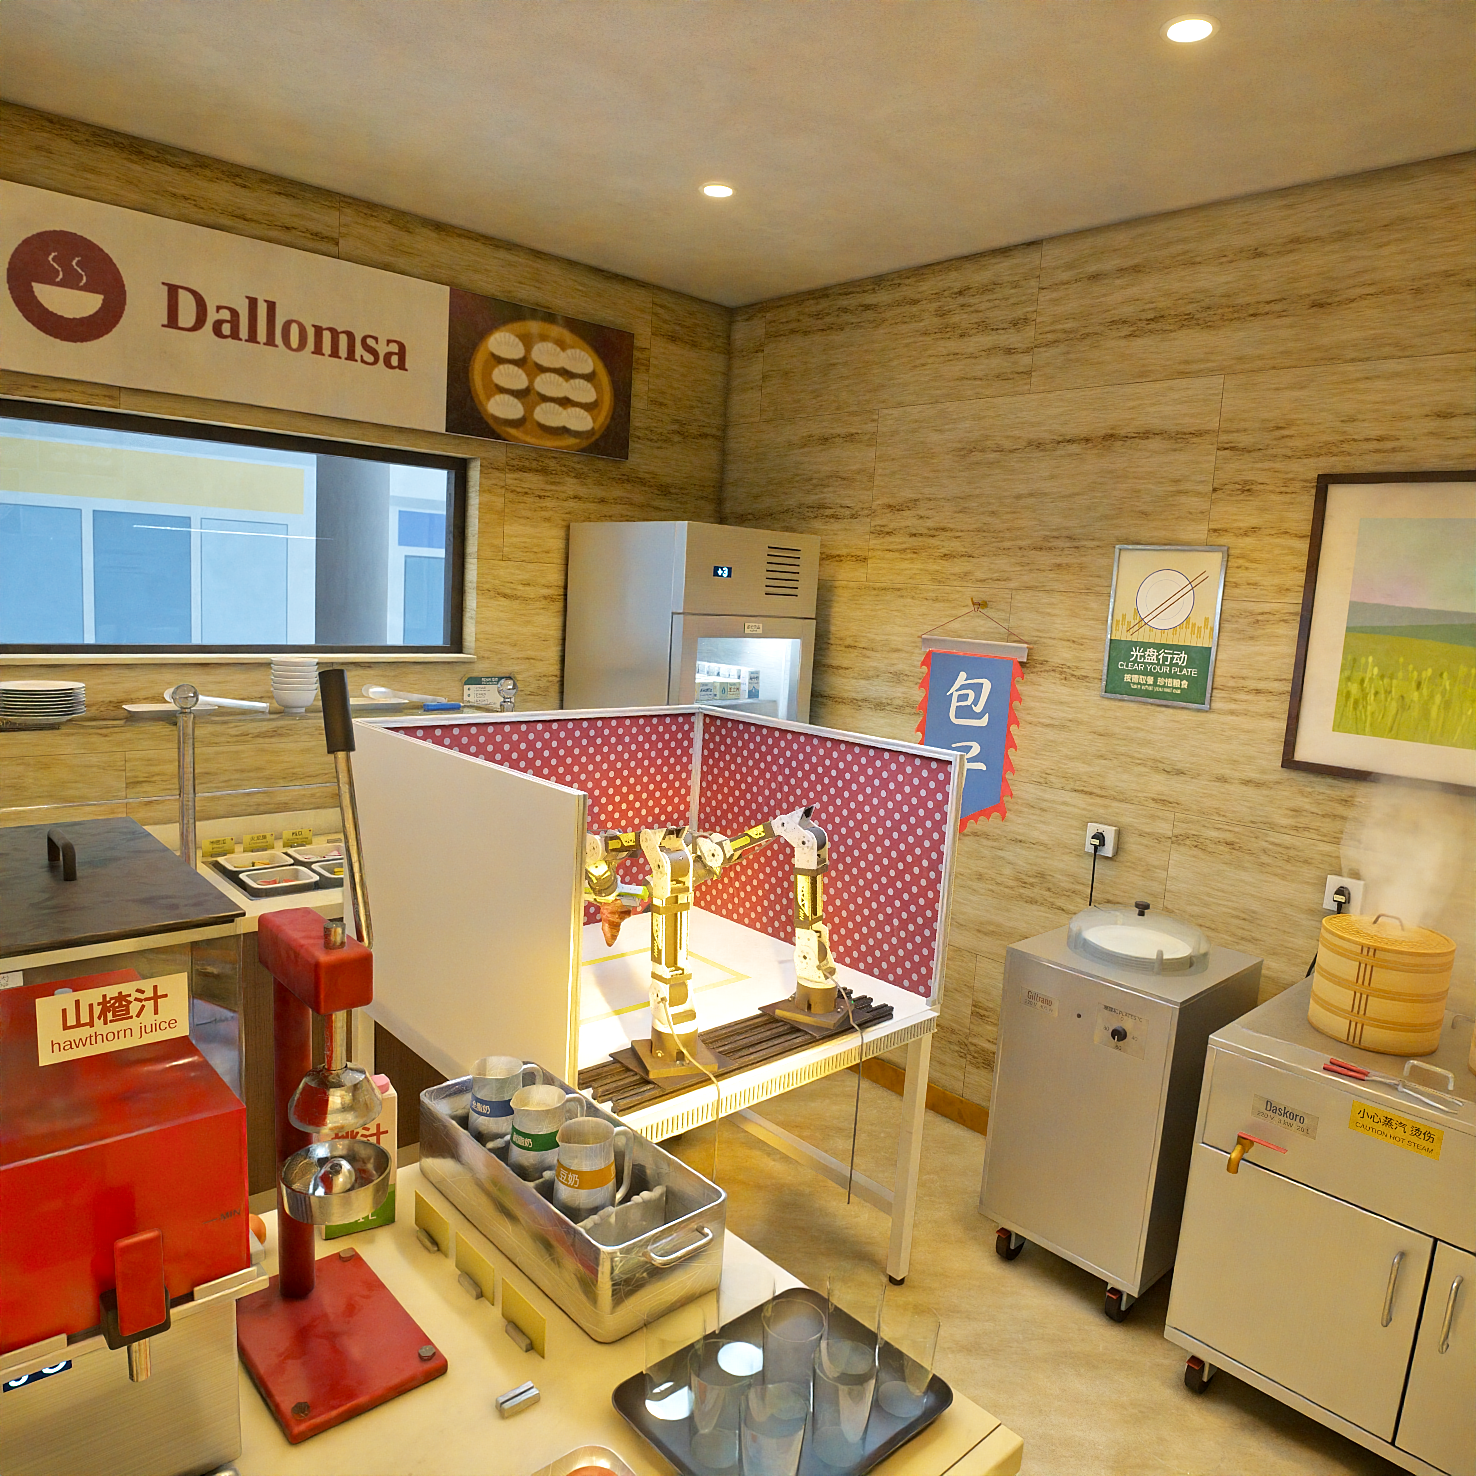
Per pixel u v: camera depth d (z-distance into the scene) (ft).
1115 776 10.046
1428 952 6.933
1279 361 8.723
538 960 6.096
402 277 10.551
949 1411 3.560
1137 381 9.660
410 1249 4.270
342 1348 3.603
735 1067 6.959
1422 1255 6.328
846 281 12.142
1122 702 9.953
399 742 7.311
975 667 10.990
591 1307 3.800
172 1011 2.540
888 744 8.644
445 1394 3.504
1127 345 9.710
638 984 8.492
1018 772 10.840
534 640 12.356
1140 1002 7.954
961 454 11.144
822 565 12.702
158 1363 2.905
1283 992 8.219
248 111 8.296
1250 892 9.150
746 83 7.457
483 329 11.233
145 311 9.047
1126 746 9.947
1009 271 10.584
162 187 9.067
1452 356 7.785
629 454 12.880
